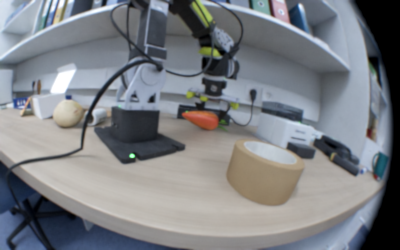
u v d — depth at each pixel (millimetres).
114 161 192
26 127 288
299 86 535
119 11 433
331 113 389
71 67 469
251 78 619
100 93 111
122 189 136
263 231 77
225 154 249
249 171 125
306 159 223
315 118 500
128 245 648
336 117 344
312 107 495
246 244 80
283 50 455
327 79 393
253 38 476
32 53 801
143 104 239
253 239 78
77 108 330
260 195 112
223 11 351
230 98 358
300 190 119
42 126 314
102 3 427
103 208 106
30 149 181
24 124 311
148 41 217
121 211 106
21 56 794
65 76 493
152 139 270
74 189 122
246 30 430
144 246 654
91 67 813
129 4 229
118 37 728
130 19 508
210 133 401
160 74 237
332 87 358
